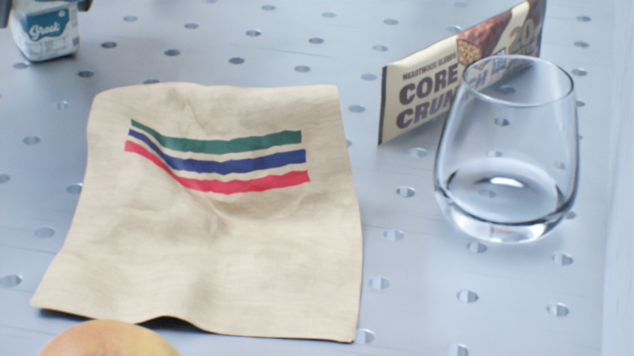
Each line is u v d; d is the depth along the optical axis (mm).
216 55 992
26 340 693
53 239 775
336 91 770
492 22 919
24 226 786
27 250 764
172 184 783
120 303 719
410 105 876
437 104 899
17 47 994
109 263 750
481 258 771
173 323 709
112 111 809
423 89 878
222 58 987
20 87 938
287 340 700
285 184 783
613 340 630
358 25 1045
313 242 774
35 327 703
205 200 797
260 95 771
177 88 813
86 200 785
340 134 777
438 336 706
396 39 1025
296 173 783
